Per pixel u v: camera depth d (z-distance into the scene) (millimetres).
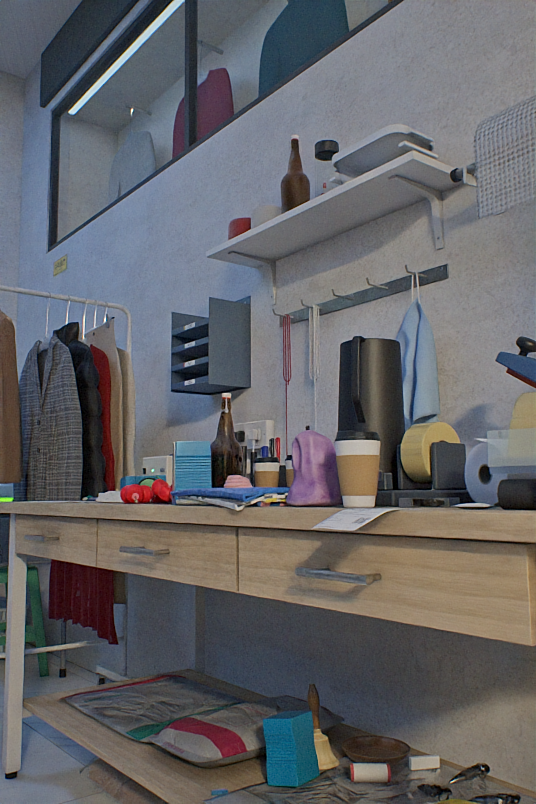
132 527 1465
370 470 1004
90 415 2464
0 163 4290
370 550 941
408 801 1343
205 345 2327
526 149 1381
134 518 1414
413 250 1842
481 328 1663
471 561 817
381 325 1914
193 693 2040
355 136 2043
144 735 1688
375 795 1369
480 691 1601
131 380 2585
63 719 1848
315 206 1859
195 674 2294
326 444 1114
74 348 2585
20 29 3967
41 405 2605
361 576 892
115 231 3261
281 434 2218
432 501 1021
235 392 2428
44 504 1792
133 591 2903
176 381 2458
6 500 3013
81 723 1815
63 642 3075
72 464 2364
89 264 3468
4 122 4329
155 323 2905
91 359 2511
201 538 1260
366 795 1369
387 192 1775
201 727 1562
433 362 1704
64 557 1727
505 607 779
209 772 1491
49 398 2571
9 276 4256
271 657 2185
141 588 2852
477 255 1685
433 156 1730
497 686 1568
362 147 1755
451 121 1772
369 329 1948
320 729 1527
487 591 798
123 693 2047
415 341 1751
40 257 4012
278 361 2254
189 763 1541
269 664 2191
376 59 1996
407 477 1203
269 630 2201
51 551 1794
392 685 1802
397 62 1931
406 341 1778
